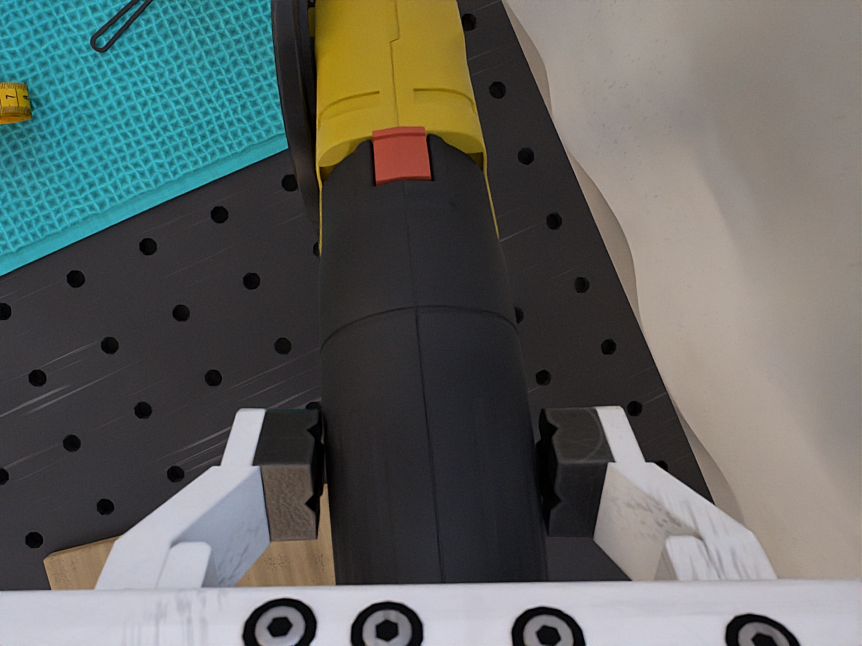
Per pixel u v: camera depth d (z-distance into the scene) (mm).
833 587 90
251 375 529
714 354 448
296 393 533
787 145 309
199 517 107
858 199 286
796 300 348
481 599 87
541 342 546
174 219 516
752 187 352
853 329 311
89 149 504
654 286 516
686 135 379
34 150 501
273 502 123
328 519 528
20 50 496
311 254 526
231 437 124
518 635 82
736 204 374
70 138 503
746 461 491
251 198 519
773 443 429
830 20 246
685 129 376
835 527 421
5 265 505
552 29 486
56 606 85
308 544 528
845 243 304
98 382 519
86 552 514
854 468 355
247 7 507
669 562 102
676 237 461
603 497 124
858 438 338
